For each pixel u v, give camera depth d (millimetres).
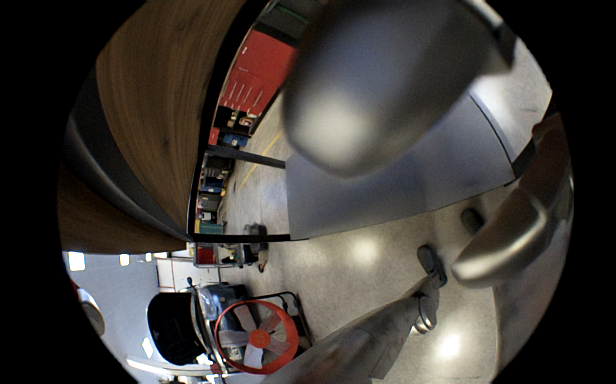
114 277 1243
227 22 181
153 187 178
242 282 2622
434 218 509
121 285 1460
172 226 201
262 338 761
